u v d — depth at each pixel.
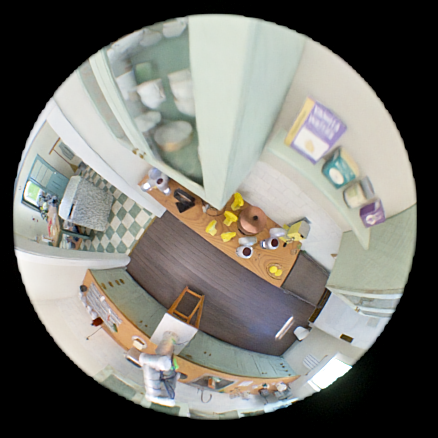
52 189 1.368
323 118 0.171
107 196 1.823
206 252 1.846
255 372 0.692
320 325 1.084
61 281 0.457
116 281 1.200
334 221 0.524
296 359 0.865
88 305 0.724
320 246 0.817
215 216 1.046
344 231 0.497
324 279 0.987
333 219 0.522
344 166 0.219
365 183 0.180
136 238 1.868
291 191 0.623
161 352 0.452
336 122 0.149
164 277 1.727
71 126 0.220
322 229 0.648
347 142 0.203
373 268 0.176
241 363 0.885
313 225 0.695
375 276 0.144
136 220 1.946
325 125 0.183
